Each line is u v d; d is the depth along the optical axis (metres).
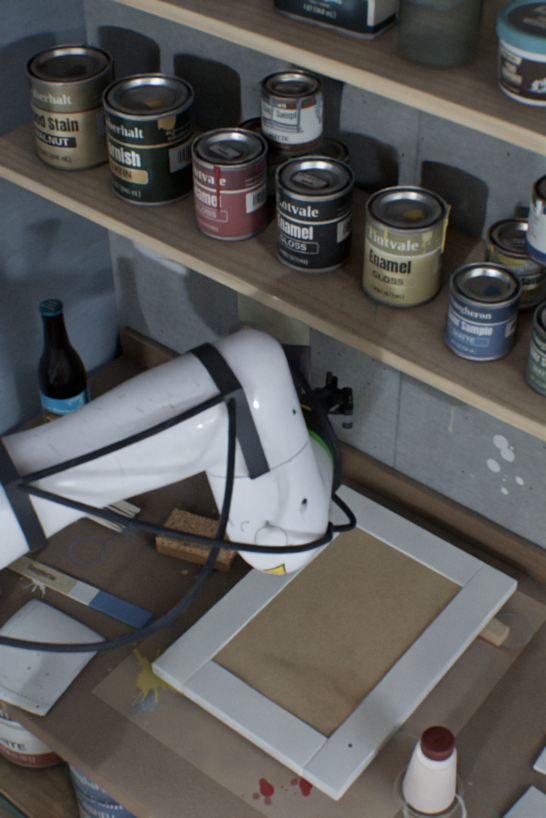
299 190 1.327
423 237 1.279
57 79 1.477
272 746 1.439
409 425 1.697
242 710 1.477
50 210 1.786
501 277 1.259
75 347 1.966
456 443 1.655
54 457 1.056
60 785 1.889
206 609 1.639
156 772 1.455
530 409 1.213
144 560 1.704
